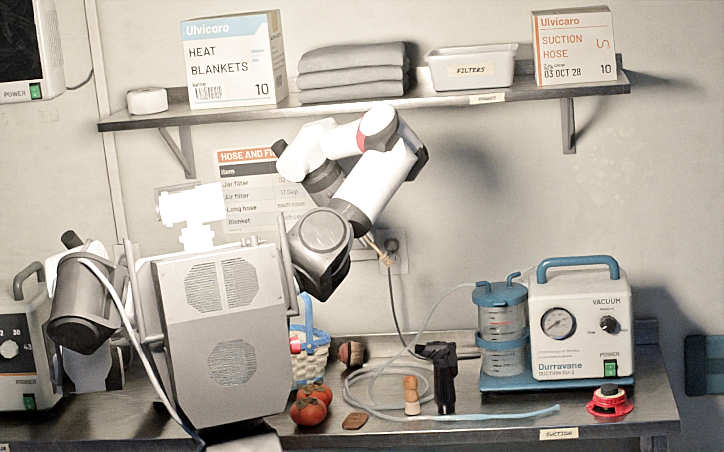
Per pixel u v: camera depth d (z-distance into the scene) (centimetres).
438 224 285.8
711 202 276.2
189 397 197.1
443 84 259.4
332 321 295.5
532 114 276.2
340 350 288.0
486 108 277.2
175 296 193.3
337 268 216.6
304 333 288.8
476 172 281.4
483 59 256.0
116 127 264.8
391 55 256.7
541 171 279.4
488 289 264.6
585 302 254.6
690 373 284.9
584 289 256.9
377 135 225.1
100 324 200.3
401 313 292.7
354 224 218.8
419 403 263.4
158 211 212.4
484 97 252.9
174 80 284.8
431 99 254.5
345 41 277.3
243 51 263.8
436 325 292.4
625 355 256.5
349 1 274.8
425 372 281.7
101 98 286.4
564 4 268.9
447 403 256.0
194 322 194.2
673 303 283.5
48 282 240.8
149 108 269.2
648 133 274.0
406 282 290.5
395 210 286.2
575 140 276.5
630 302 254.1
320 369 277.3
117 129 264.9
